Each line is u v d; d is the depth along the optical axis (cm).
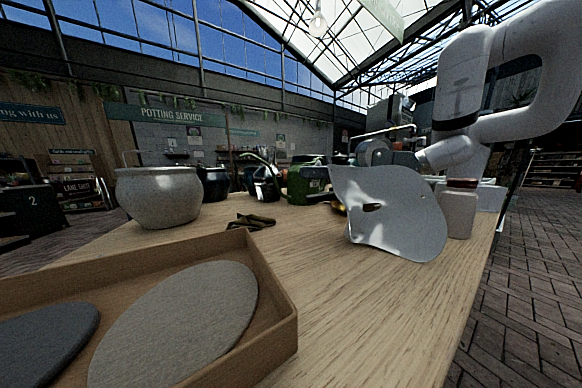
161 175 24.4
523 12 20.8
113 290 12.2
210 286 12.6
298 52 499.3
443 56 26.0
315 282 14.2
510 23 21.9
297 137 590.4
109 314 10.0
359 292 12.7
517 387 49.0
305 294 12.7
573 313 73.8
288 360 7.9
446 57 25.5
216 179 48.2
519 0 330.0
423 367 7.3
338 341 8.9
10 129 247.5
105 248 19.9
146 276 14.1
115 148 196.9
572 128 554.0
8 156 245.0
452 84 25.9
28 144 262.5
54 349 7.0
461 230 20.9
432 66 729.2
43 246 159.3
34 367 6.2
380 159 23.2
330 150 695.5
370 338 8.9
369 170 22.5
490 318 75.3
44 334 7.7
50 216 195.9
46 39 249.3
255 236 24.6
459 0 264.8
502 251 138.6
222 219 33.1
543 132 26.0
